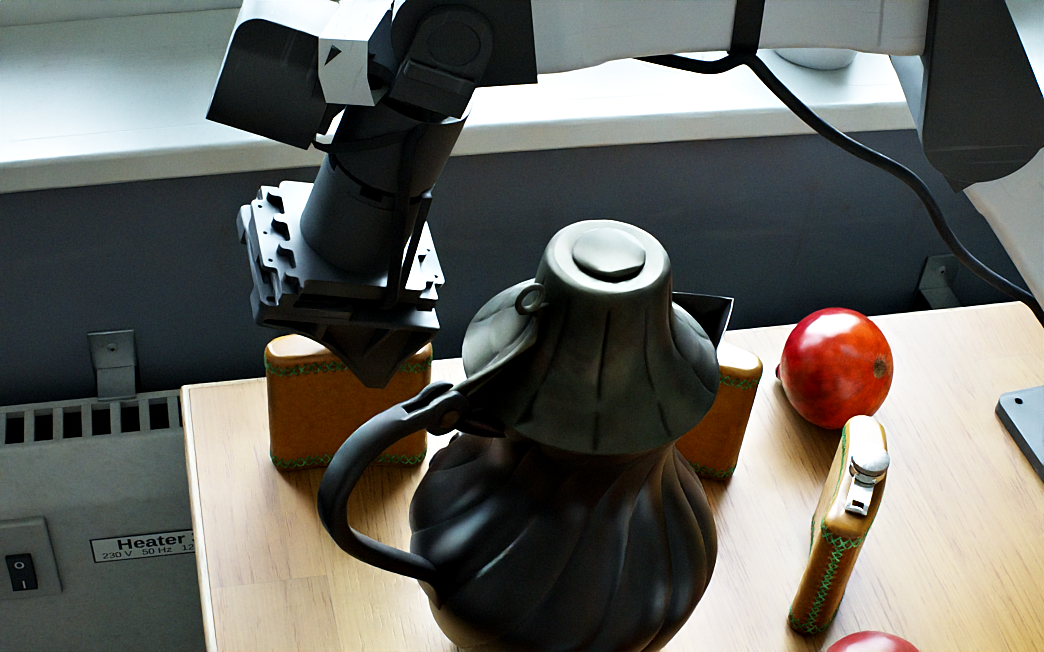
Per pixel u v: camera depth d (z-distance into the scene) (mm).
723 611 835
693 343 644
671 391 621
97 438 1052
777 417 956
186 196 1014
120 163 945
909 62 692
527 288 589
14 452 1037
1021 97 652
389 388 846
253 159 970
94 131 956
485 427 622
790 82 1076
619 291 593
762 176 1130
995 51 635
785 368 925
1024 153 674
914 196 1185
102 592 1142
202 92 999
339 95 669
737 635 823
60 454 1047
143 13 1072
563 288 596
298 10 669
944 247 1237
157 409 1088
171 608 1176
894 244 1219
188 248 1047
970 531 896
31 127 954
